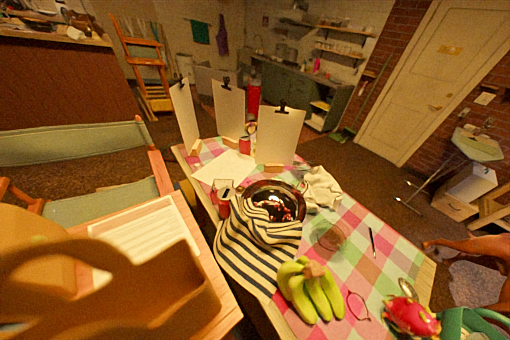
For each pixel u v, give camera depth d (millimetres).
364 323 422
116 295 220
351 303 450
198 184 676
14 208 326
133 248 437
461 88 1874
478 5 1608
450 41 1821
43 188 1268
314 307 428
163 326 191
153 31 3057
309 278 367
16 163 637
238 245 503
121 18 2883
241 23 4121
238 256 489
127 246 438
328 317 394
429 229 1713
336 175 2145
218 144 917
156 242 459
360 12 2325
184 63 3512
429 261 603
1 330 288
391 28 2140
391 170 2525
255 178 763
